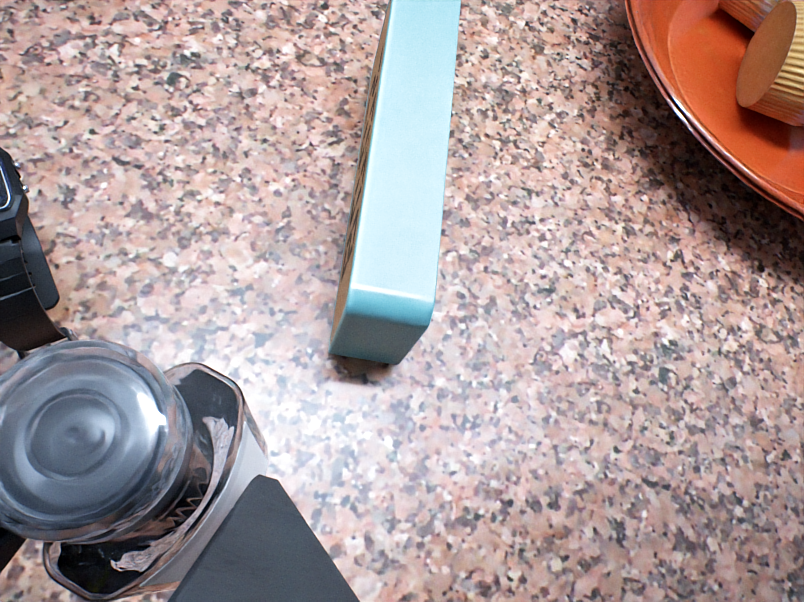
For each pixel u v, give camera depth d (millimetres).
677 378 289
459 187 303
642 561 253
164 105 285
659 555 255
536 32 356
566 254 302
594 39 364
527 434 263
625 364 286
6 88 272
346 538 232
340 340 232
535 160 320
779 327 313
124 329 244
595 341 287
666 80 297
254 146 287
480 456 255
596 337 288
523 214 306
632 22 312
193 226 266
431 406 259
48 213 255
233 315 255
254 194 278
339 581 69
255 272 264
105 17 297
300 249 273
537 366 276
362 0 336
